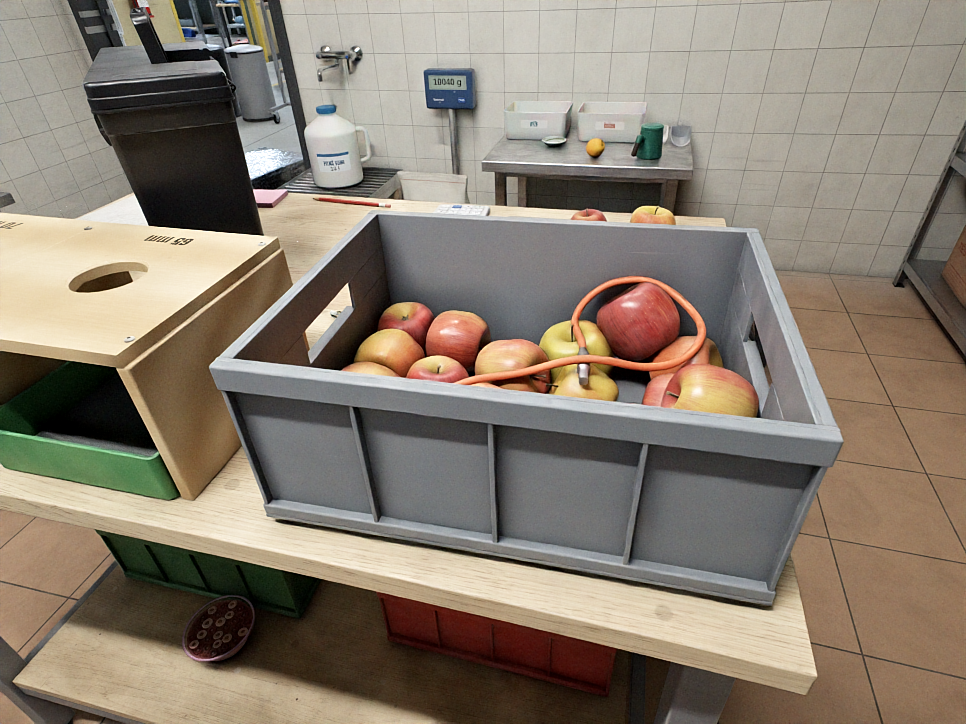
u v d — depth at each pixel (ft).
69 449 1.673
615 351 1.879
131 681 3.374
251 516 1.648
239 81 17.427
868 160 7.609
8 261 1.864
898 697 3.820
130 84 2.026
